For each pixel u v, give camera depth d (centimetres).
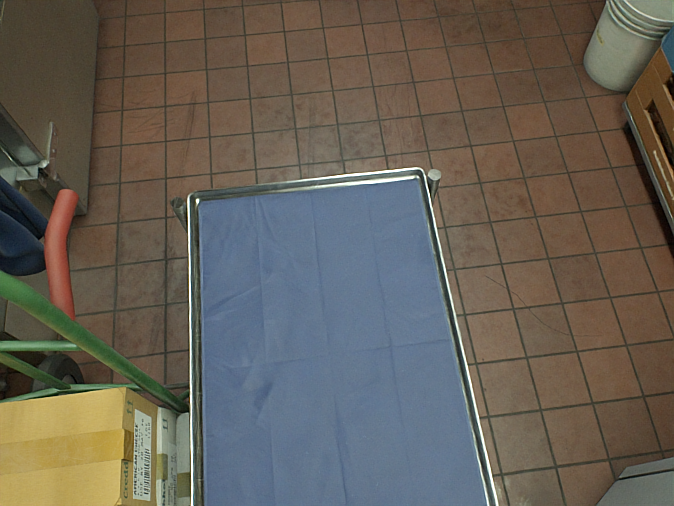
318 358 88.3
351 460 82.4
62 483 97.6
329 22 237.3
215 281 93.5
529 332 183.7
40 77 173.9
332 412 85.1
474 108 219.9
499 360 179.9
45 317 73.8
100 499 96.7
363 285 93.3
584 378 177.8
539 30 236.1
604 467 167.3
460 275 191.5
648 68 189.3
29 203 141.8
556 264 193.4
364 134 214.8
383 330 90.2
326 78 225.5
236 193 99.8
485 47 232.3
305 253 95.6
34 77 169.8
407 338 89.7
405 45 232.5
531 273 192.0
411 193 100.5
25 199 140.4
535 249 195.6
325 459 82.4
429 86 224.1
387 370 87.7
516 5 241.7
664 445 169.9
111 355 93.1
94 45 225.2
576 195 204.4
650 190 205.4
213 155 210.4
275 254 95.5
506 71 227.3
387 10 240.2
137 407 109.7
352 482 81.2
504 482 165.5
